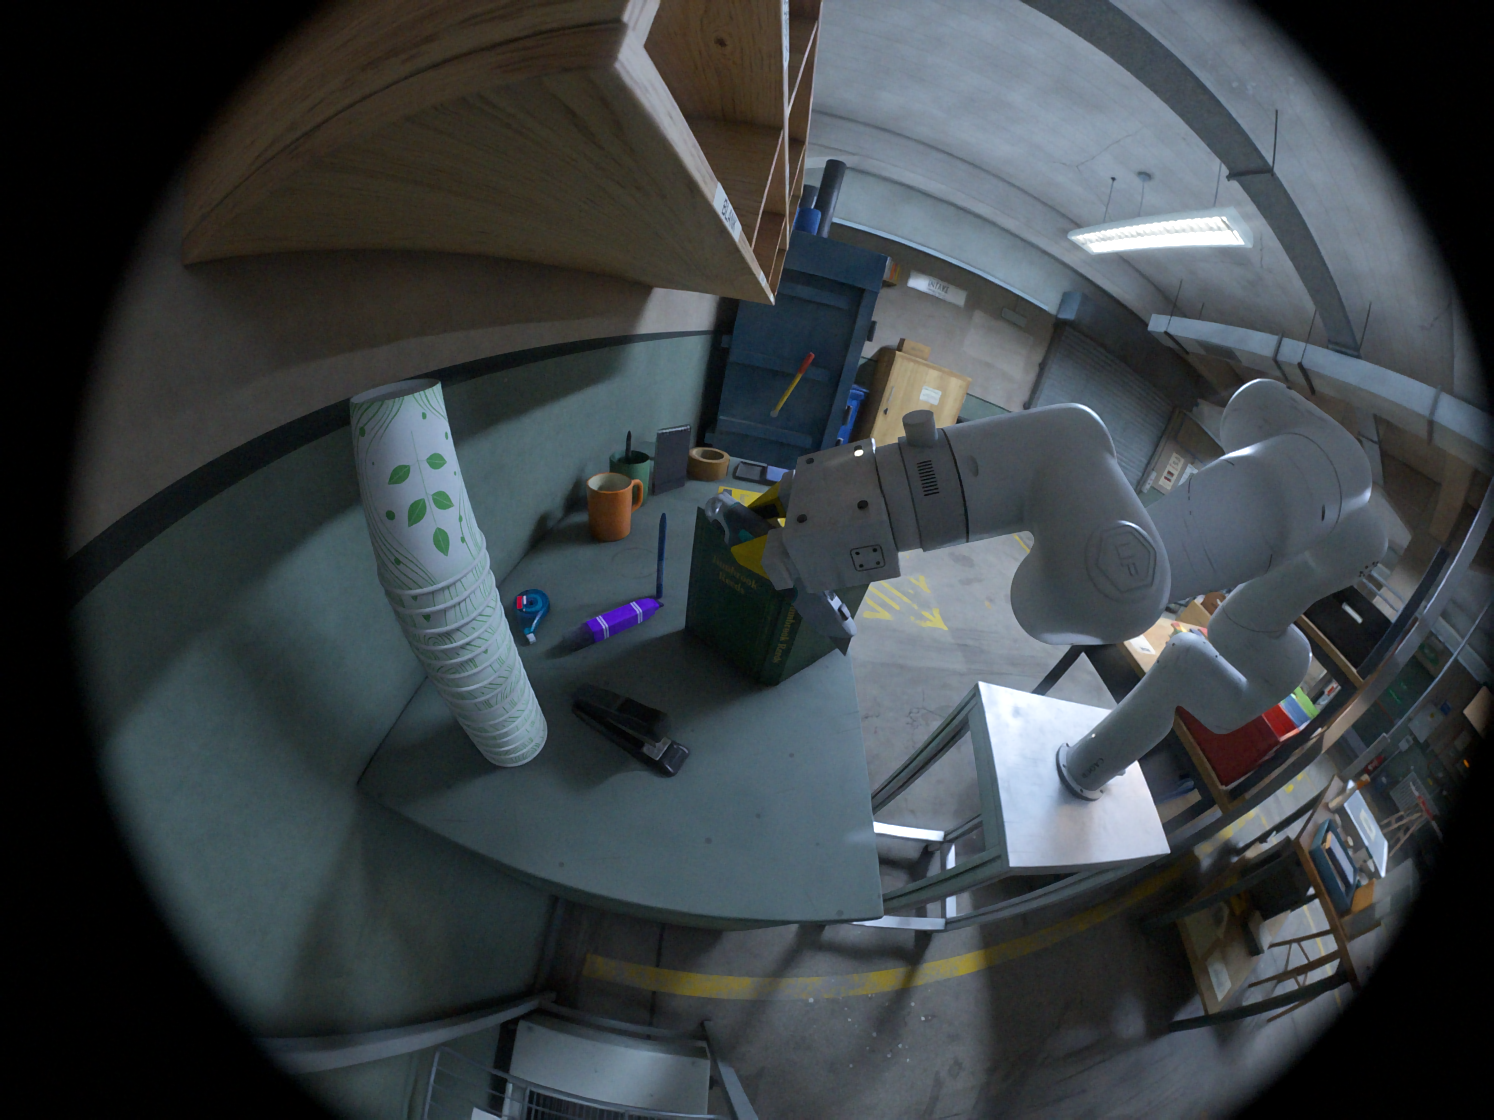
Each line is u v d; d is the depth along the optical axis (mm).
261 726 94
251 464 90
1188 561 173
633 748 329
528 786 266
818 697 449
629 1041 340
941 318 3493
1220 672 281
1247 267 963
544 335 422
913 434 198
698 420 1836
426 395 129
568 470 624
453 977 212
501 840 215
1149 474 4268
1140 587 124
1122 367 3463
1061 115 912
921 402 3452
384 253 139
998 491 184
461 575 176
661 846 263
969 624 2297
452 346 264
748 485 918
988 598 2628
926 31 689
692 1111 212
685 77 133
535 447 493
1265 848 768
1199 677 298
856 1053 462
